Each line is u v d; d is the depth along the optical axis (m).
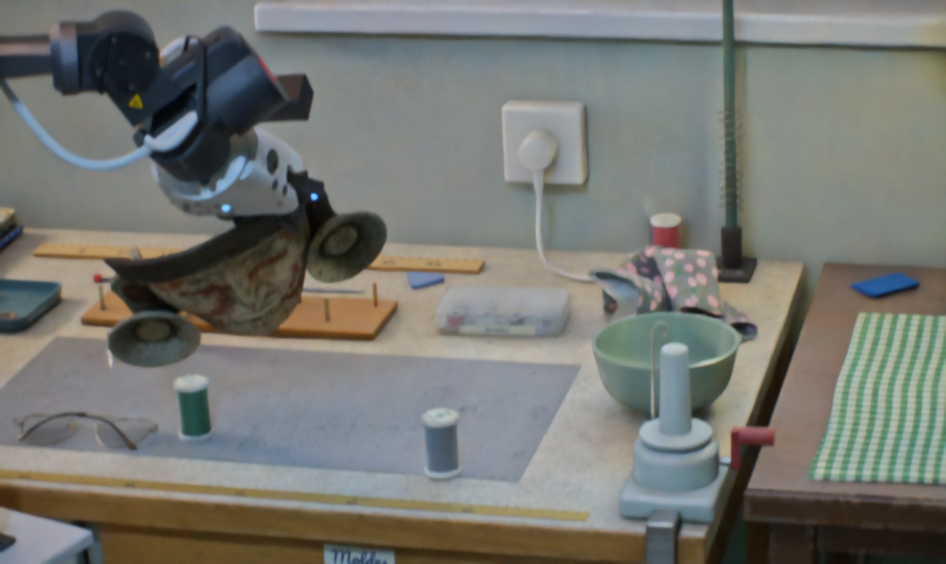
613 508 2.001
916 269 2.484
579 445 2.121
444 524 2.000
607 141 2.532
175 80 1.791
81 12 2.627
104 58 1.767
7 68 1.761
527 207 2.582
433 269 2.538
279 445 2.148
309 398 2.243
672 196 2.537
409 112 2.576
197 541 2.086
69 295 2.527
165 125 1.811
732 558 2.673
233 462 2.120
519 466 2.084
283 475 2.090
